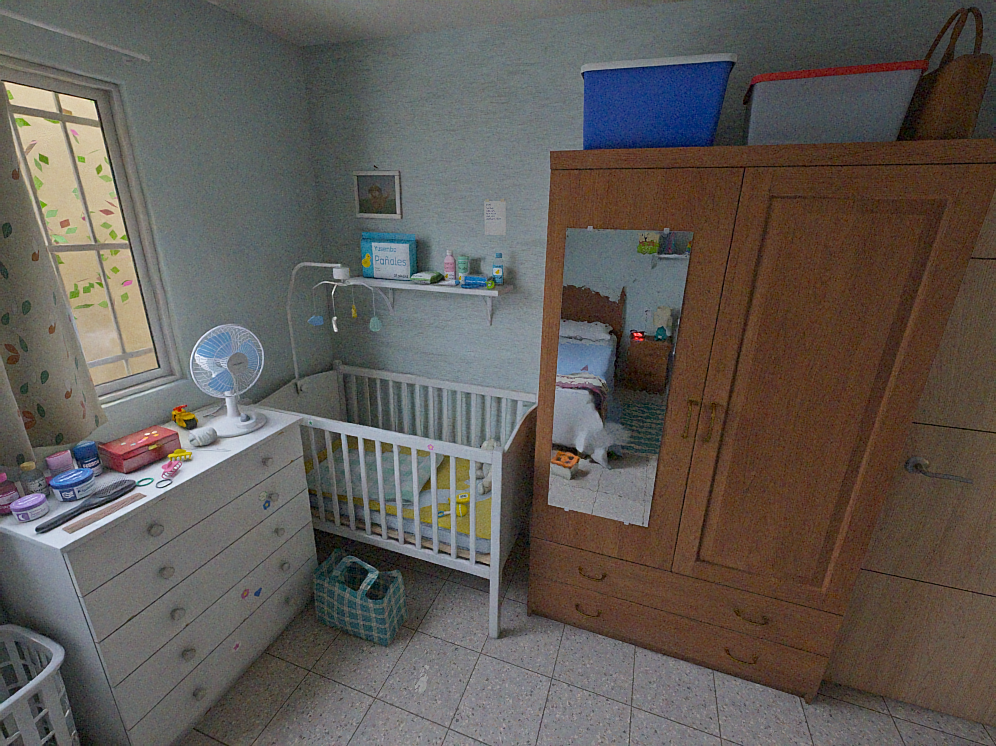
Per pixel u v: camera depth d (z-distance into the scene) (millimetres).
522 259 2060
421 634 1896
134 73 1488
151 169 1571
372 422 2656
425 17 1767
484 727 1558
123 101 1488
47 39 1278
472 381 2343
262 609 1728
